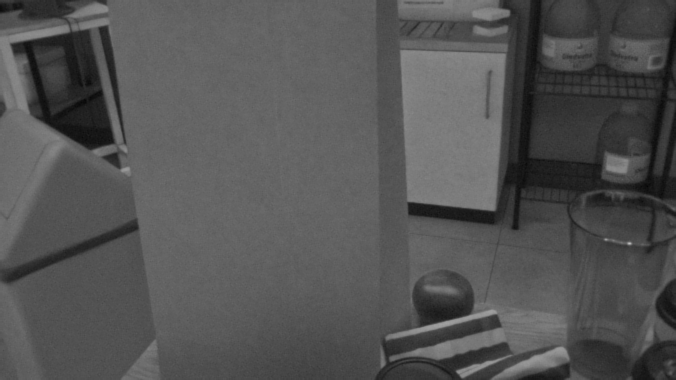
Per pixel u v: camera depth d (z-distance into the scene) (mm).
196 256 512
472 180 2476
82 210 1425
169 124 470
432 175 2522
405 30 2429
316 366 512
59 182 1372
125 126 489
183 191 491
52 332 1472
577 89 2619
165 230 513
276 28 409
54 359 1497
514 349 591
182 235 509
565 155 2758
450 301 591
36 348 1460
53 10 2455
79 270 1467
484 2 2437
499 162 2429
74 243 1436
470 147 2418
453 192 2526
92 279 1495
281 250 479
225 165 466
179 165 482
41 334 1456
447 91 2348
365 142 422
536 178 2843
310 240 466
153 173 495
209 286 519
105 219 1468
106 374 1604
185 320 545
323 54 407
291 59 415
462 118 2377
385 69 451
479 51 2260
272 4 404
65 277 1450
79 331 1516
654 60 2227
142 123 481
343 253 461
